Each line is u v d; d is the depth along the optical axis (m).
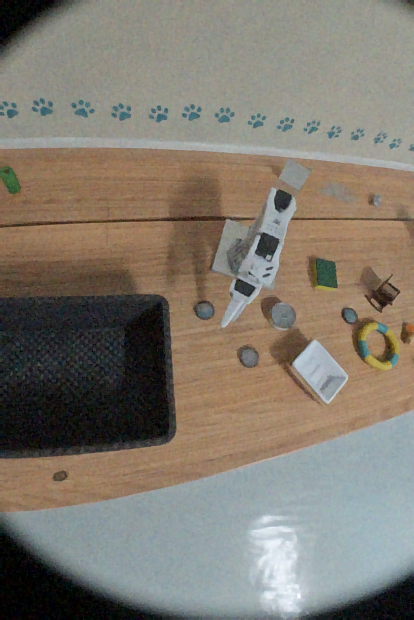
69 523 0.983
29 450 0.375
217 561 1.061
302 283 0.767
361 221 0.931
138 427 0.525
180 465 0.524
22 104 0.610
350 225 0.908
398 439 1.488
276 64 0.672
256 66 0.668
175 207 0.762
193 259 0.708
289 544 1.153
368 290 0.819
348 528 1.238
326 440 0.615
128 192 0.742
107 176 0.745
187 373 0.597
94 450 0.400
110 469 0.490
